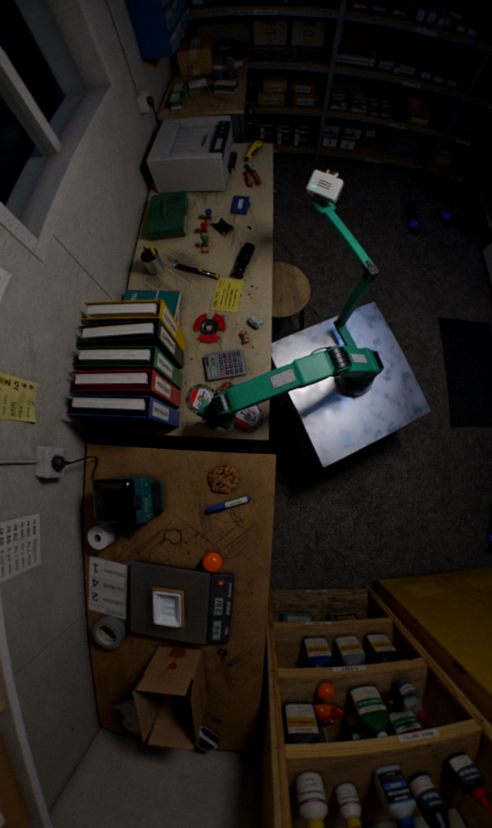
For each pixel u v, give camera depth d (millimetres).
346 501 1753
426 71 1164
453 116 1385
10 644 519
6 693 259
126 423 1025
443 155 1812
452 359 1827
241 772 698
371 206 2011
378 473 1764
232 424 1086
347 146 1945
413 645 985
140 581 841
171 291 1119
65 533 827
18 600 581
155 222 1147
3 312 554
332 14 914
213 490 904
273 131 1935
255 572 875
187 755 760
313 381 776
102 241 945
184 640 811
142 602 832
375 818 460
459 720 603
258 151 1258
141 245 1204
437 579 1512
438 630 985
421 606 1219
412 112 1485
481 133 1526
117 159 916
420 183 2037
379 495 1747
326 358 784
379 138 1986
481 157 1720
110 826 438
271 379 793
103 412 922
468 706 589
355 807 416
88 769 618
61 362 807
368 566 1693
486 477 1718
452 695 661
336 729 826
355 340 1305
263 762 686
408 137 1987
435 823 333
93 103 702
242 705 809
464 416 1774
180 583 837
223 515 902
